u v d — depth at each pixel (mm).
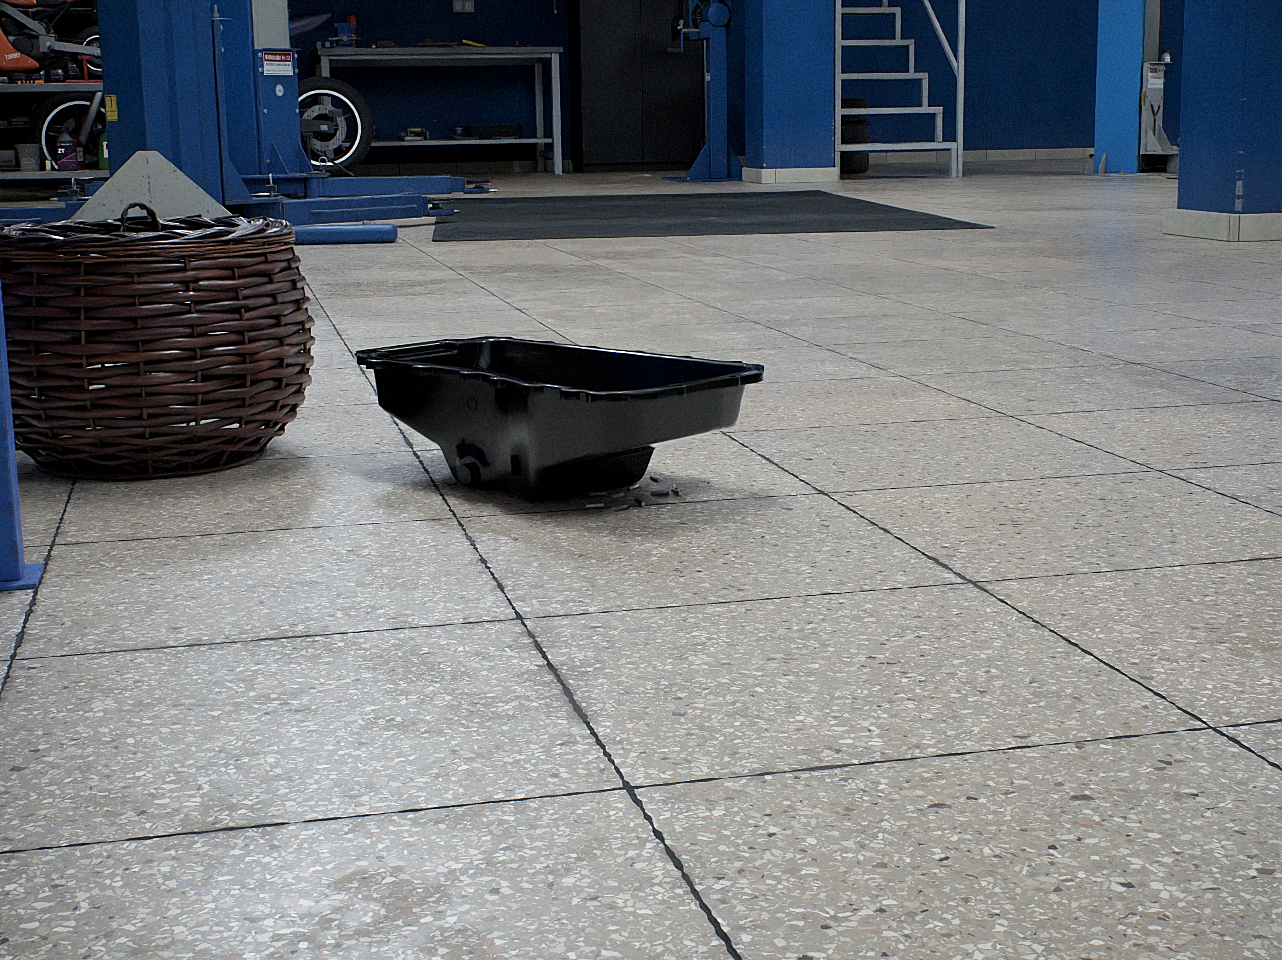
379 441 2343
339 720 1263
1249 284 4163
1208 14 5525
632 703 1289
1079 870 996
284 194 9199
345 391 2773
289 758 1190
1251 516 1837
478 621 1504
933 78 13528
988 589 1577
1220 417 2416
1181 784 1119
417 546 1769
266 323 2124
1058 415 2453
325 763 1180
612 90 12532
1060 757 1168
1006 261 4884
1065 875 990
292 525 1869
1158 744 1189
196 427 2082
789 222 6643
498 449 1993
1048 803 1092
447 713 1274
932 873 995
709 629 1470
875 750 1187
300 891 986
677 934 926
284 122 8972
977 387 2708
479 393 1995
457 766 1170
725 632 1461
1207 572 1622
